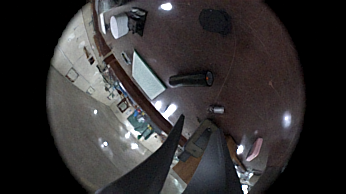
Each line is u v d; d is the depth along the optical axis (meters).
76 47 0.905
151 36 0.196
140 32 0.199
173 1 0.086
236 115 0.182
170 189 2.390
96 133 2.135
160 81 0.324
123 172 1.648
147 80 0.403
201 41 0.131
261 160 0.166
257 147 0.127
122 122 8.165
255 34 0.054
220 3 0.052
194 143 0.223
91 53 1.919
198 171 0.051
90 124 2.077
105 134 2.883
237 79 0.130
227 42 0.100
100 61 2.840
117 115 8.106
